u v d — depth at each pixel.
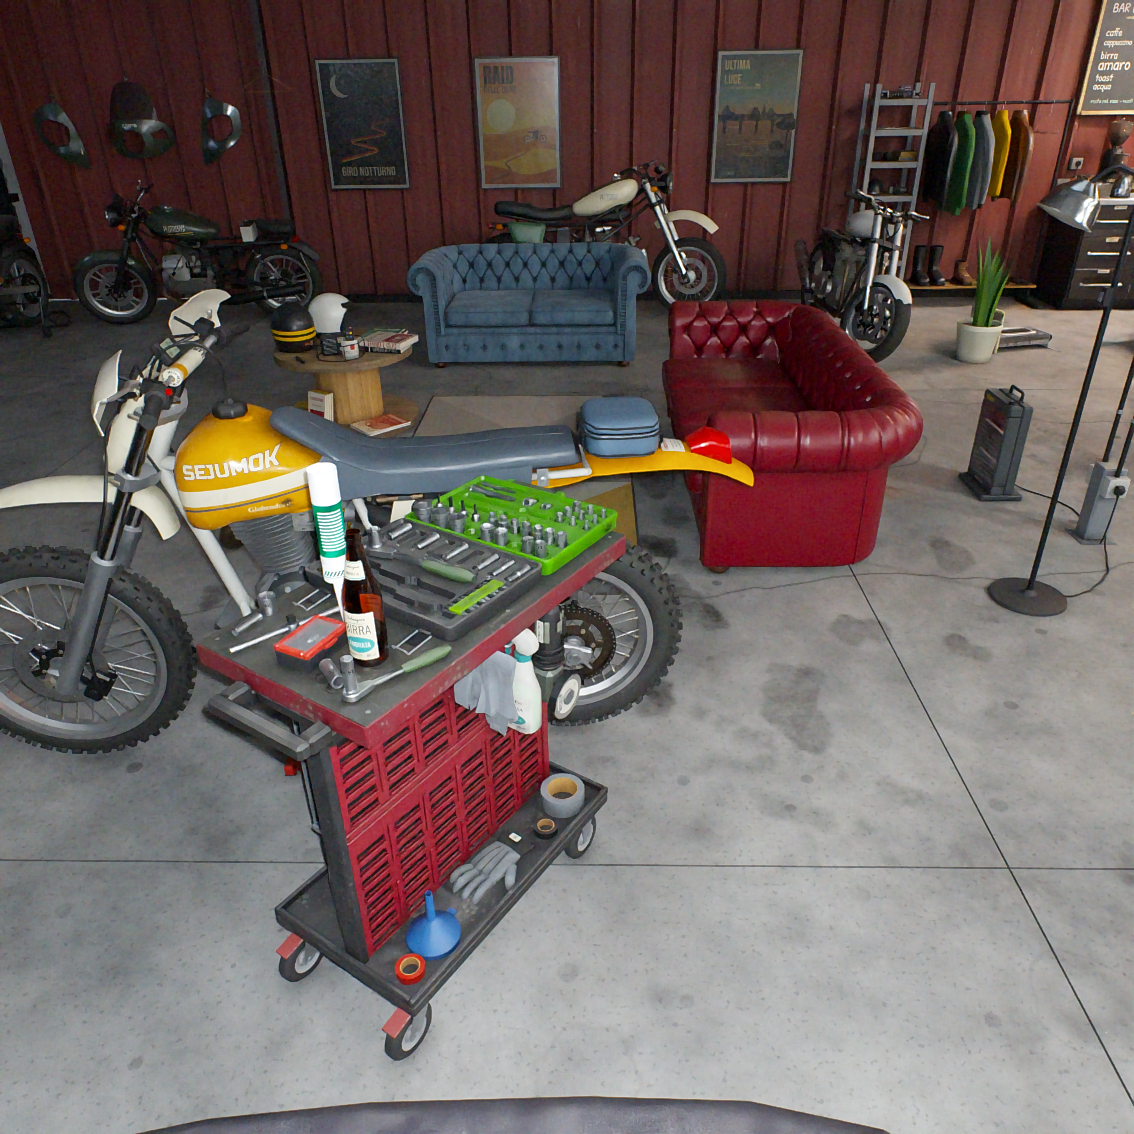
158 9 7.358
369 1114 0.797
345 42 7.299
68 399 5.843
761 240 7.976
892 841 2.372
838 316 6.695
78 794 2.575
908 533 3.961
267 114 7.724
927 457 4.743
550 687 2.063
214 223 7.247
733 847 2.362
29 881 2.295
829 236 7.024
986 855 2.325
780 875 2.277
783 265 8.067
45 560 2.357
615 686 2.699
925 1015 1.932
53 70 7.595
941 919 2.151
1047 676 3.009
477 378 6.123
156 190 8.031
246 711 1.480
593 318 6.097
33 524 4.175
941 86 7.352
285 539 2.339
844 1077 1.815
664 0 7.103
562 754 2.697
